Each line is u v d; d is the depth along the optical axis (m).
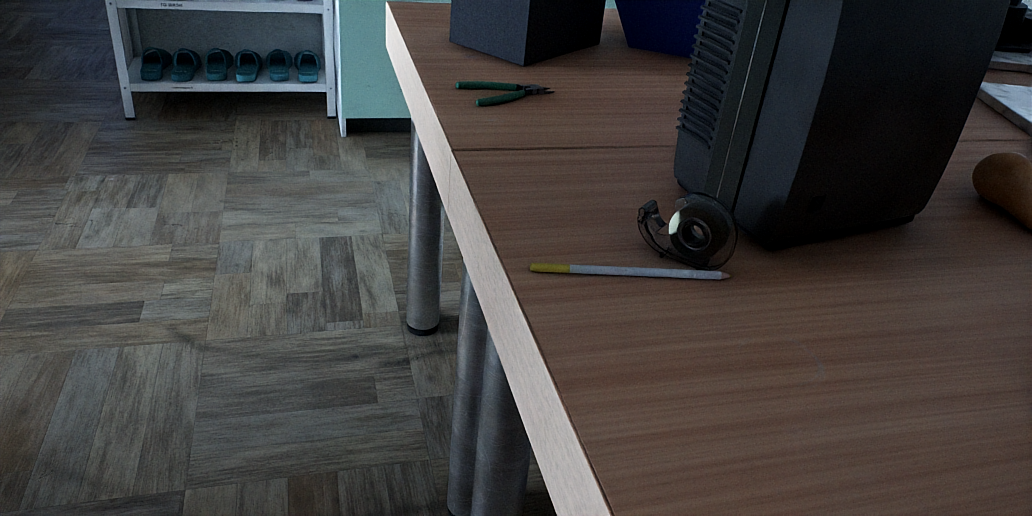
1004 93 1.350
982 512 0.528
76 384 1.647
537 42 1.294
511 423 1.066
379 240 2.273
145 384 1.667
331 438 1.581
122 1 2.642
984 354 0.691
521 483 1.145
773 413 0.596
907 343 0.695
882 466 0.558
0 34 3.535
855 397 0.622
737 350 0.662
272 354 1.790
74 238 2.133
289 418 1.619
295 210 2.381
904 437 0.586
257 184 2.505
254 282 2.031
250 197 2.426
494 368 1.029
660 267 0.770
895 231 0.887
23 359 1.699
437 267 1.813
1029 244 0.890
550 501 1.493
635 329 0.675
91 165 2.513
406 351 1.844
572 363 0.626
